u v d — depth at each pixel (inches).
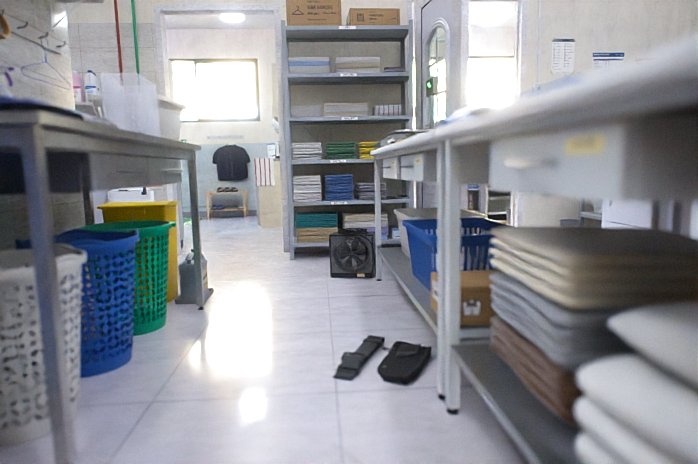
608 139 24.89
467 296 61.13
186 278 107.68
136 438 53.13
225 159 309.28
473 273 68.60
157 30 159.83
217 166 309.99
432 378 66.46
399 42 165.61
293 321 92.98
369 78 160.34
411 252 90.78
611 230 47.00
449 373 55.88
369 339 78.32
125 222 96.02
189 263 107.49
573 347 36.30
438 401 59.90
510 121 34.54
